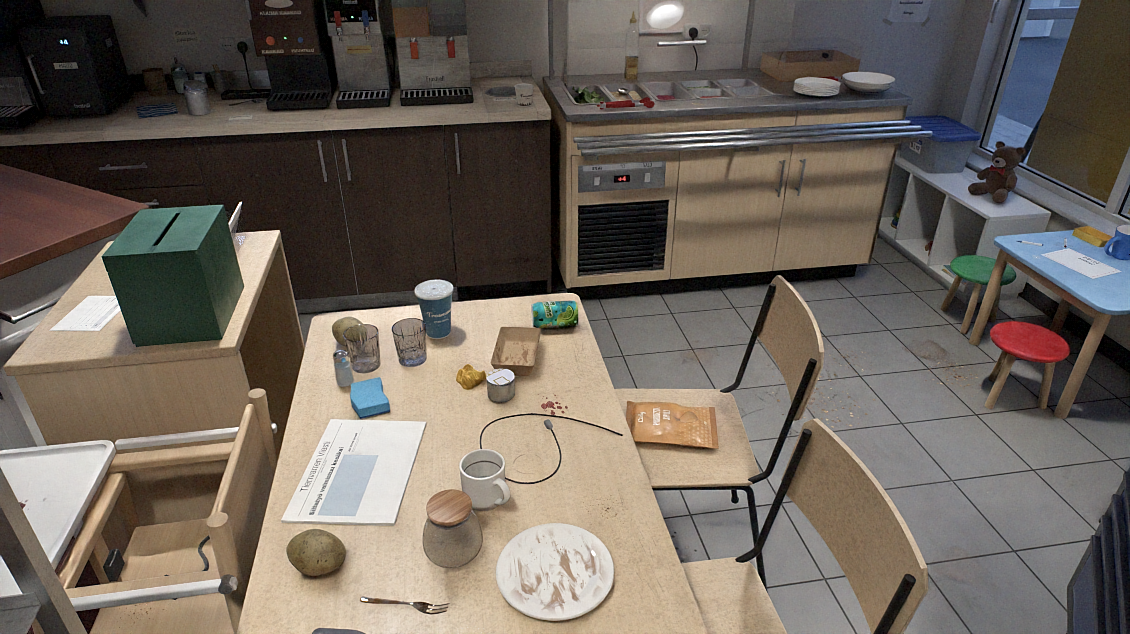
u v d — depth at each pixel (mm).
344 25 2906
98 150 2807
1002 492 2390
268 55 2856
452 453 1453
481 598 1162
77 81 2815
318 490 1357
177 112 2948
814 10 3590
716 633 1434
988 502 2352
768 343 1952
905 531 1169
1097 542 1737
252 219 3043
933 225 3892
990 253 3304
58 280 1939
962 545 2201
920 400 2809
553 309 1813
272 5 2770
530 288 3550
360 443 1469
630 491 1363
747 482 1791
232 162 2914
